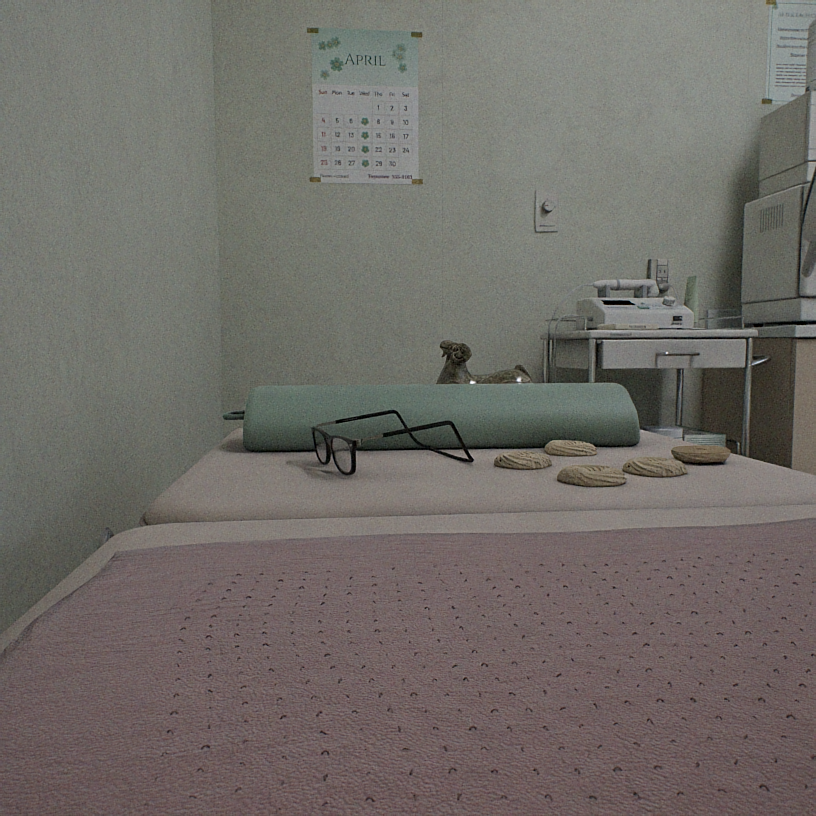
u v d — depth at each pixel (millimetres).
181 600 354
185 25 1628
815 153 1858
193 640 307
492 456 848
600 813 193
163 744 226
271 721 241
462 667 281
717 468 759
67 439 854
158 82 1353
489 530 507
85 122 937
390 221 2110
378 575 392
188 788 204
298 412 901
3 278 693
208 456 873
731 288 2236
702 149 2190
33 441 757
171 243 1440
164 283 1372
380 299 2126
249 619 331
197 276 1722
